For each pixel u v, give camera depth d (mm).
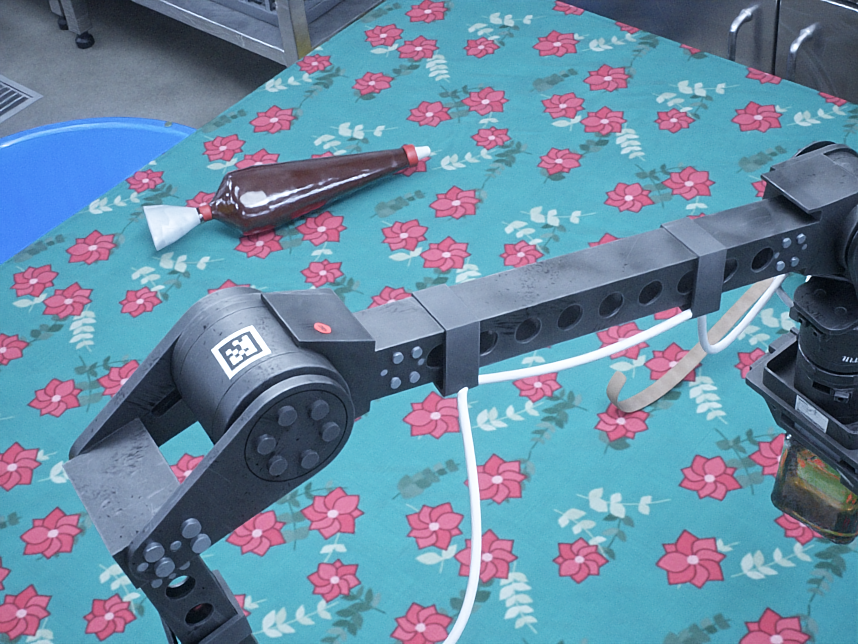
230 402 680
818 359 960
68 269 1697
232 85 3241
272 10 2941
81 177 2508
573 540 1343
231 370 688
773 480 1372
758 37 2073
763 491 1363
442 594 1314
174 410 749
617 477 1392
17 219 2508
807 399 994
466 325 747
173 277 1669
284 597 1328
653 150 1754
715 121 1783
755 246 838
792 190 860
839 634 1244
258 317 710
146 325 1614
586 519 1359
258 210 1671
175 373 722
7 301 1666
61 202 2525
